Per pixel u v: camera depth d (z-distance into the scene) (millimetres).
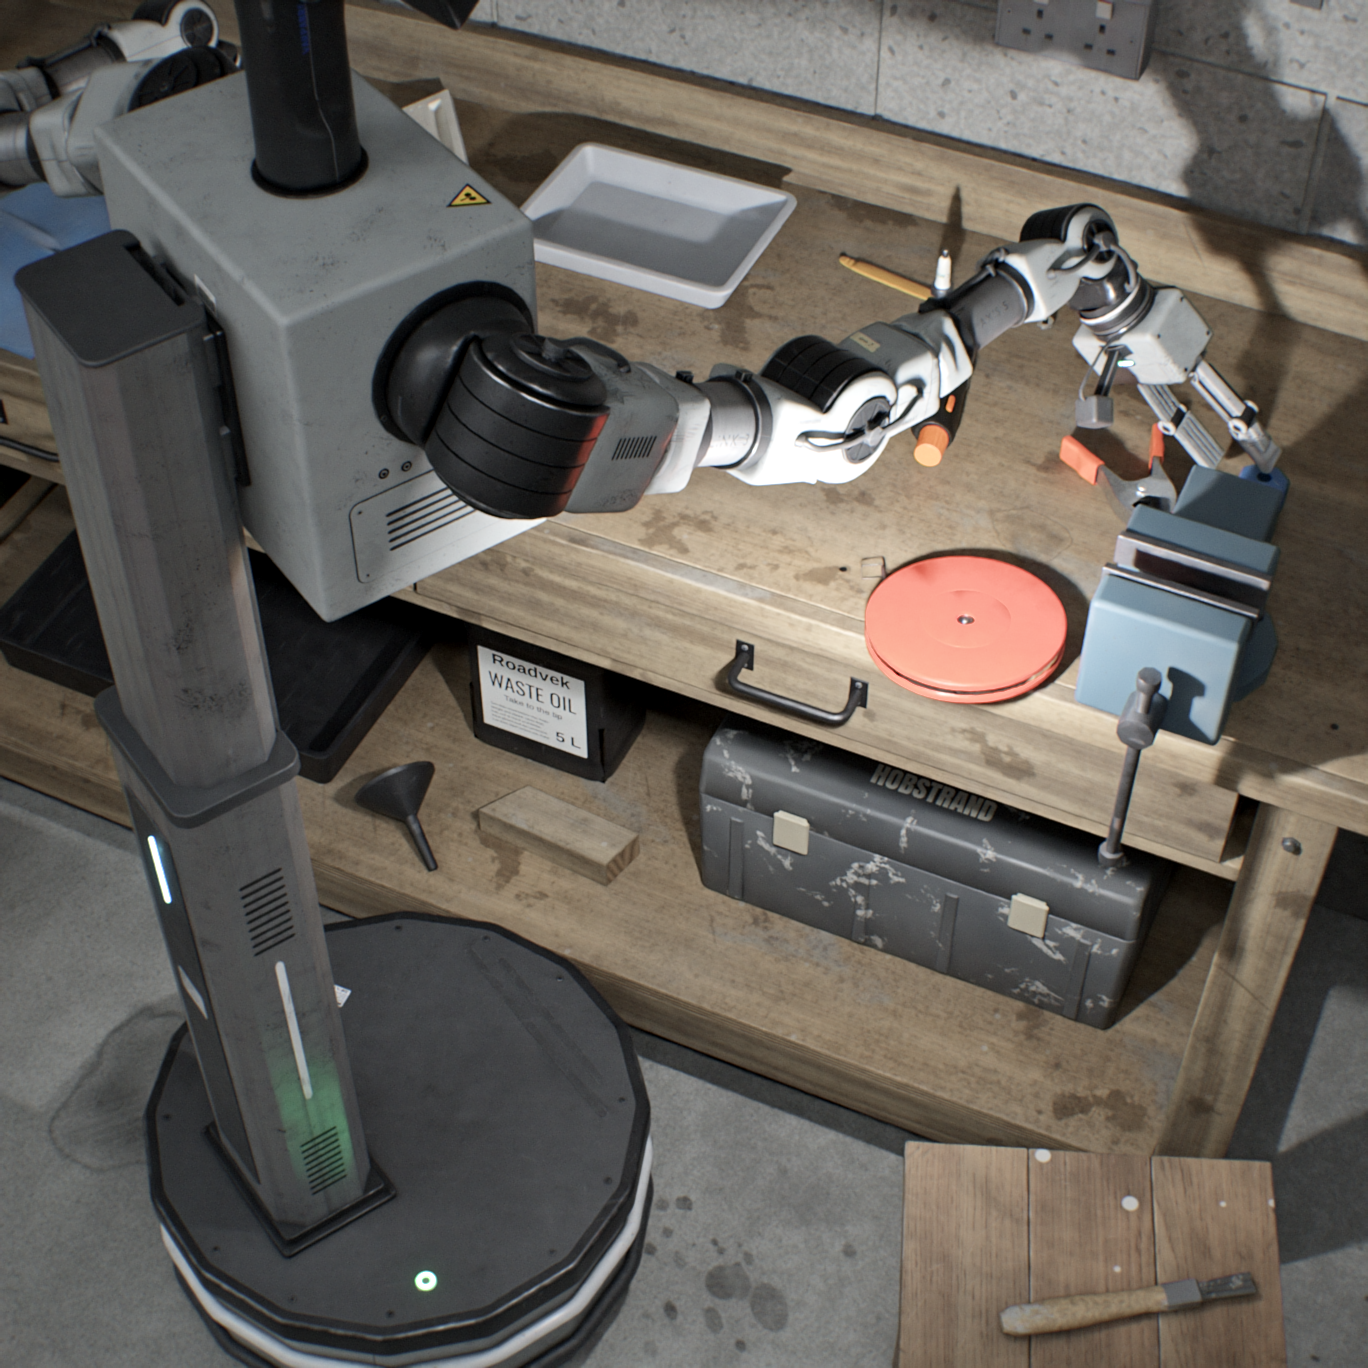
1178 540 1748
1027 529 1999
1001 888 2348
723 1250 2485
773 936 2538
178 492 1533
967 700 1830
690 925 2548
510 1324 2177
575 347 1496
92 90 1716
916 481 2042
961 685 1820
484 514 1613
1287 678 1874
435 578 2159
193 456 1521
